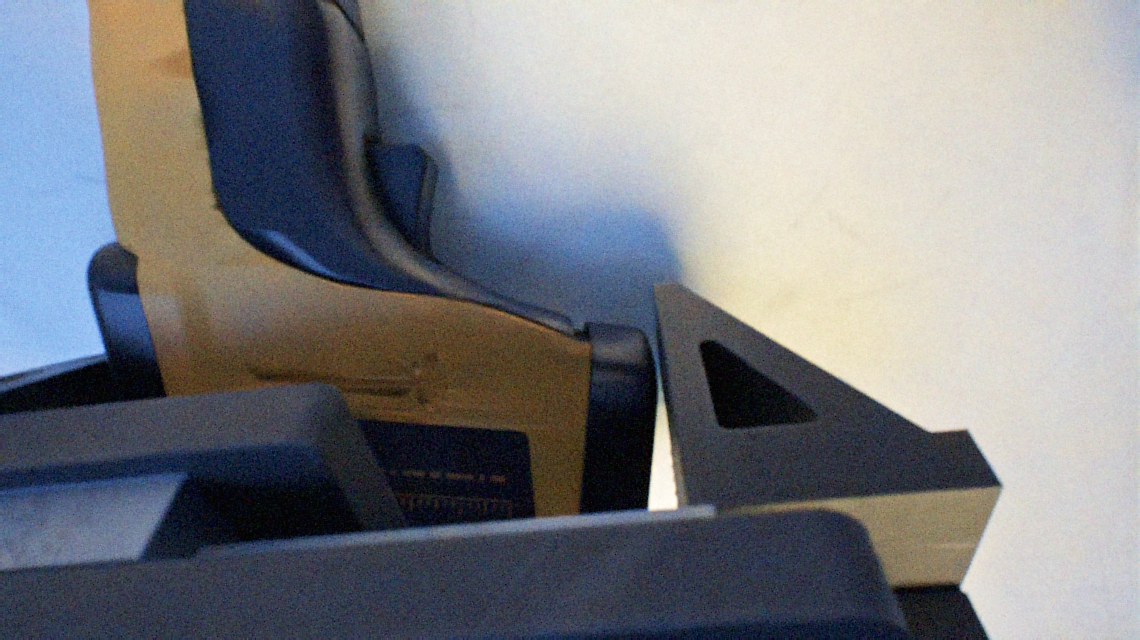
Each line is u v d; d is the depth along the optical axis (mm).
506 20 129
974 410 139
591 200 133
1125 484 141
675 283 107
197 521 57
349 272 96
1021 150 132
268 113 97
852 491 70
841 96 131
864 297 136
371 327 97
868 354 138
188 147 97
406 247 104
